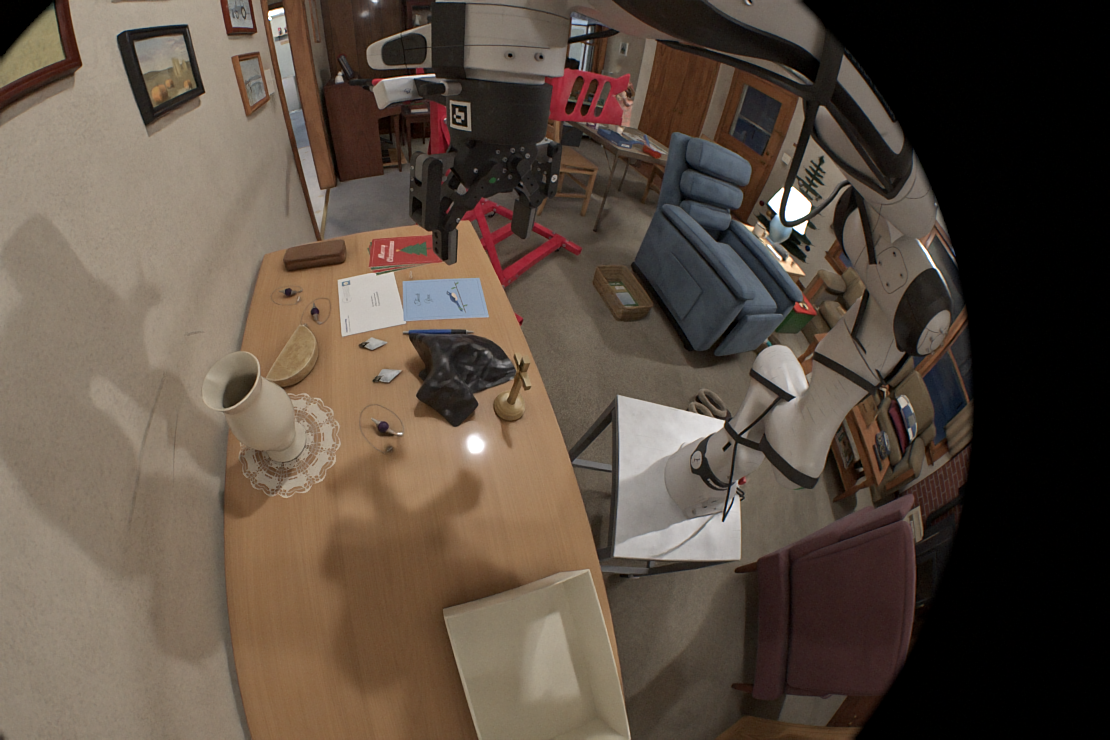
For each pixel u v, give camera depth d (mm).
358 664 380
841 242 143
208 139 502
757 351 1546
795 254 1692
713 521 567
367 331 675
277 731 308
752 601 870
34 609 103
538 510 491
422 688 361
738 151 2170
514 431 558
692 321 1360
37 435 170
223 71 479
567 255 1969
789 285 1055
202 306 547
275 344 670
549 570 443
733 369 1510
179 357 464
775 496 1104
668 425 696
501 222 2157
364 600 431
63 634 124
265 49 708
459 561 458
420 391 548
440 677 370
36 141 95
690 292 1310
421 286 733
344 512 499
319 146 2186
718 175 1087
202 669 308
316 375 626
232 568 447
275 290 758
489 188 232
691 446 598
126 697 155
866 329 144
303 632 402
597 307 1732
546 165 241
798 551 648
